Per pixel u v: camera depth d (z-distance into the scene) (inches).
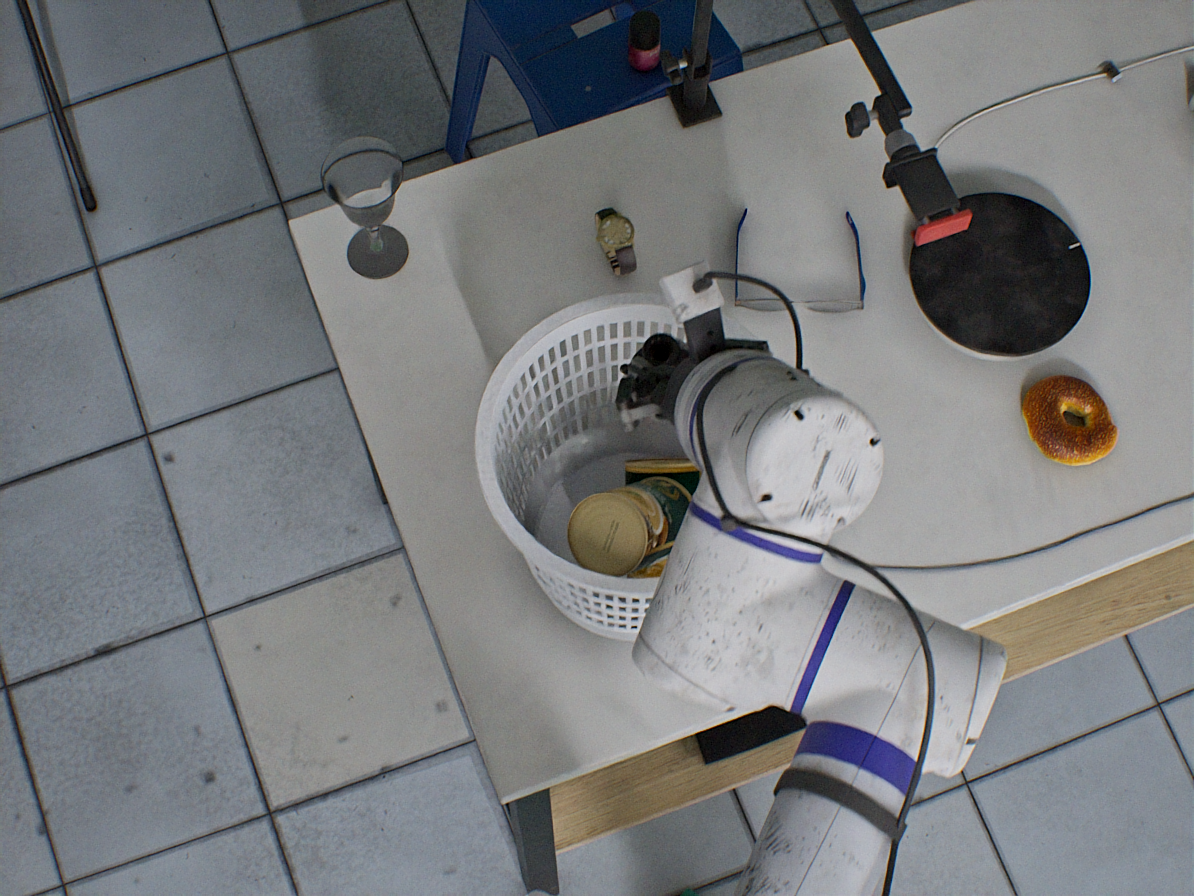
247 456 117.61
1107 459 85.67
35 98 127.61
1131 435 86.11
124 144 126.14
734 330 76.24
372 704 111.66
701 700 55.83
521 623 82.91
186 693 111.91
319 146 125.94
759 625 55.26
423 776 110.03
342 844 108.52
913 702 54.48
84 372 119.81
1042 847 108.21
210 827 108.88
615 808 102.13
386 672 112.40
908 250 89.71
